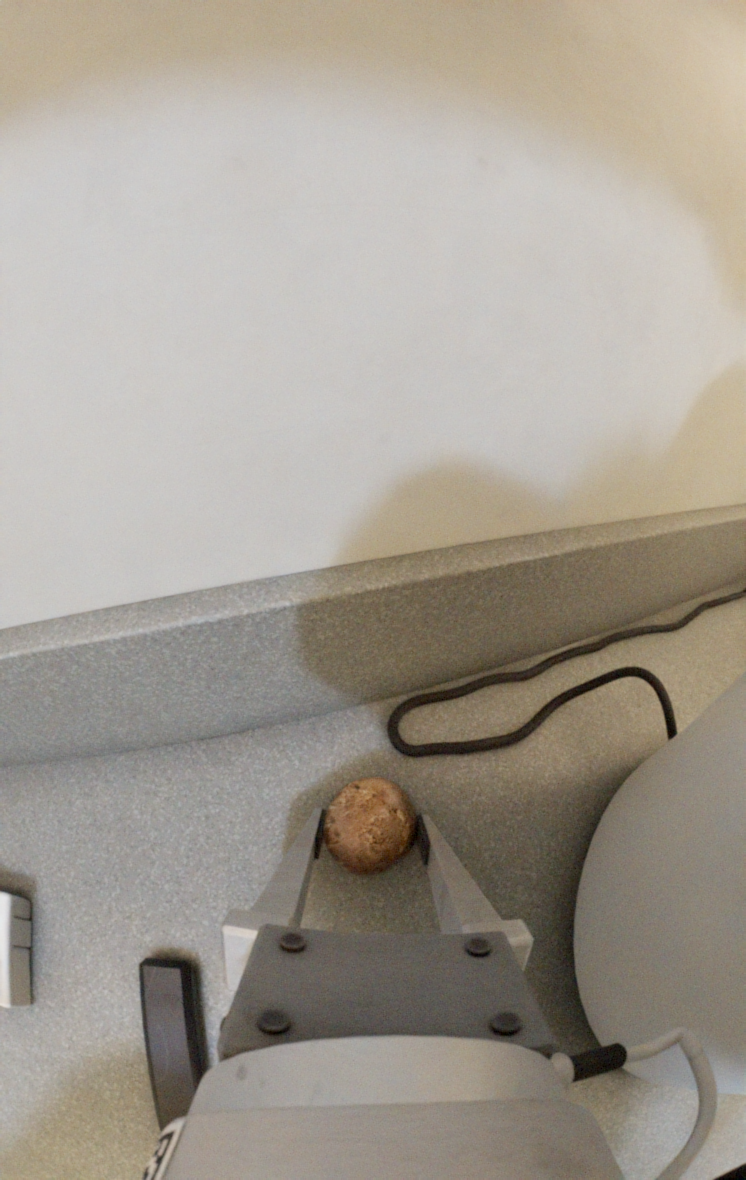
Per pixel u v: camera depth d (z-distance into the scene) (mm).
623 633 293
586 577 232
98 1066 91
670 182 91
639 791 161
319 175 84
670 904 95
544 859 188
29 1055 80
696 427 198
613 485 212
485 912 107
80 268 82
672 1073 58
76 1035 100
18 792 188
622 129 75
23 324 85
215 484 147
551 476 193
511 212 101
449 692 255
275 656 195
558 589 230
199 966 144
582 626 276
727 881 75
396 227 100
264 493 156
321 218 94
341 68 58
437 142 81
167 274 93
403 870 187
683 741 151
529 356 144
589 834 196
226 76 54
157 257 88
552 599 236
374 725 245
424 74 62
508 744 234
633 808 156
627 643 295
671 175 88
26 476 117
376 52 55
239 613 169
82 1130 55
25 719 173
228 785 213
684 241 112
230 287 102
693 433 201
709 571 303
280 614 176
